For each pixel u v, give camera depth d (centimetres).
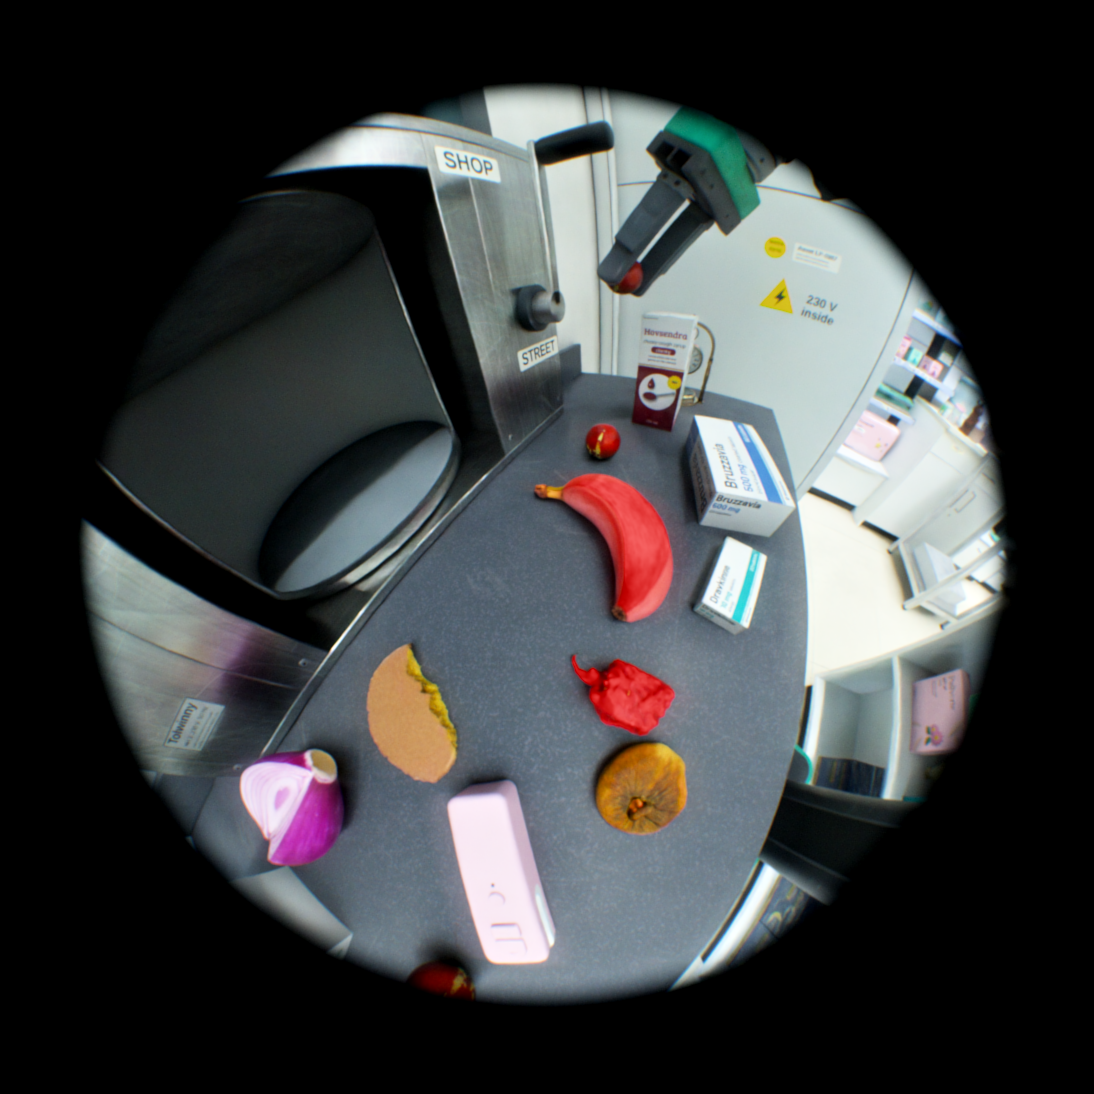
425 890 6.7
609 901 6.1
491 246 12.9
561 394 31.5
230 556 16.8
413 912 5.7
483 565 20.0
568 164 16.6
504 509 23.5
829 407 32.5
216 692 7.6
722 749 10.1
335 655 15.7
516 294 17.5
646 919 5.0
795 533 17.2
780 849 21.3
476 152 6.5
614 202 24.2
